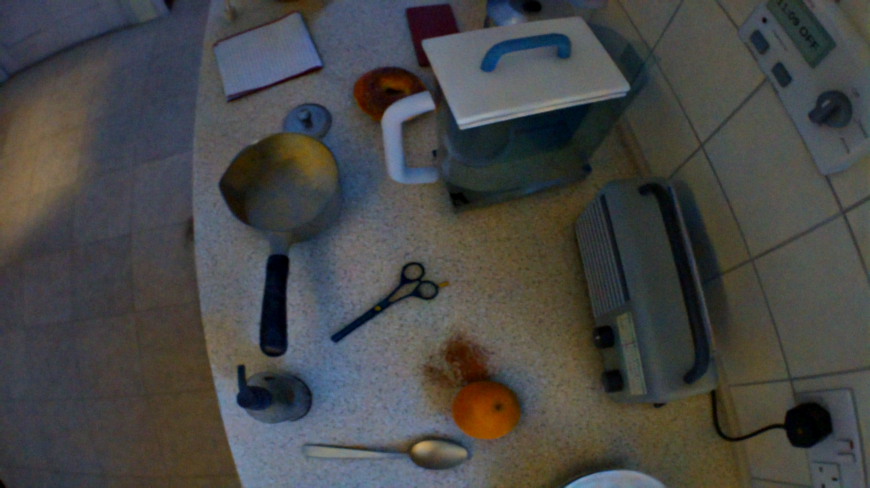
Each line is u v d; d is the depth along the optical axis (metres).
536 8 0.522
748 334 0.514
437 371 0.548
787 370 0.449
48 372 1.180
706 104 0.507
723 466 0.532
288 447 0.490
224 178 0.538
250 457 0.478
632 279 0.468
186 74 1.693
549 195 0.646
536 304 0.591
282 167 0.615
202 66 0.668
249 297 0.551
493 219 0.625
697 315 0.414
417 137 0.657
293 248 0.581
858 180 0.326
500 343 0.569
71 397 1.170
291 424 0.502
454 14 0.752
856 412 0.343
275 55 0.680
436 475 0.501
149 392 1.245
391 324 0.562
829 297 0.381
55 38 1.575
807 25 0.294
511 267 0.605
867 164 0.313
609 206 0.501
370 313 0.564
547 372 0.561
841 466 0.350
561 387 0.556
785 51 0.331
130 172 1.511
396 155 0.488
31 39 1.479
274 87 0.664
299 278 0.568
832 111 0.289
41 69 1.636
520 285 0.597
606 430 0.541
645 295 0.458
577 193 0.652
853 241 0.344
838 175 0.348
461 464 0.509
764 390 0.491
